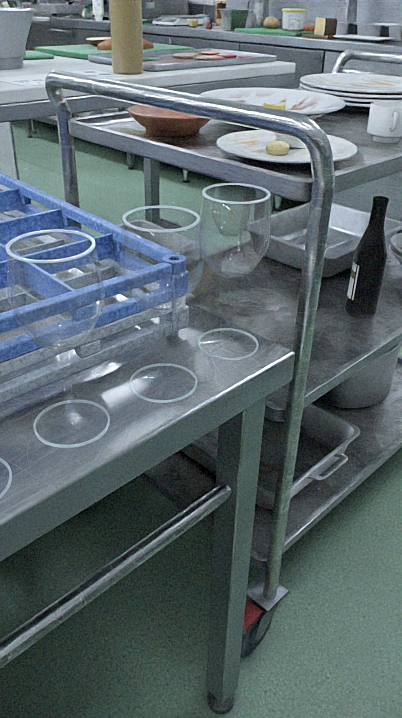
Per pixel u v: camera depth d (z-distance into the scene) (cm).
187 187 373.2
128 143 87.9
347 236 151.7
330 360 100.5
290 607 119.9
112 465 50.7
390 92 111.9
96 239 69.9
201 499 72.4
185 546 132.4
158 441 54.0
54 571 126.0
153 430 53.6
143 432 53.3
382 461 127.8
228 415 60.9
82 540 133.2
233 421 68.9
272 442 132.7
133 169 407.4
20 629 57.2
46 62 146.0
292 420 84.5
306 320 75.9
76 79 87.5
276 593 106.0
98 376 60.8
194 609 119.0
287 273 131.3
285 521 95.7
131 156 401.8
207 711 102.2
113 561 64.3
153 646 112.1
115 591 122.2
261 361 64.0
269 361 64.0
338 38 270.2
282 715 102.0
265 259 137.8
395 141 93.8
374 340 106.7
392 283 128.0
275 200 334.3
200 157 78.5
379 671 109.0
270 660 110.3
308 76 128.7
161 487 118.9
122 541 133.2
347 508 143.3
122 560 64.3
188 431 56.9
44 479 47.9
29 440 52.0
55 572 125.8
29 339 53.8
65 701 103.1
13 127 518.6
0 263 62.9
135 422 54.5
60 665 108.6
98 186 370.6
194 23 333.3
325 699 104.4
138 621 116.5
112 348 61.1
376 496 147.0
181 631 114.9
